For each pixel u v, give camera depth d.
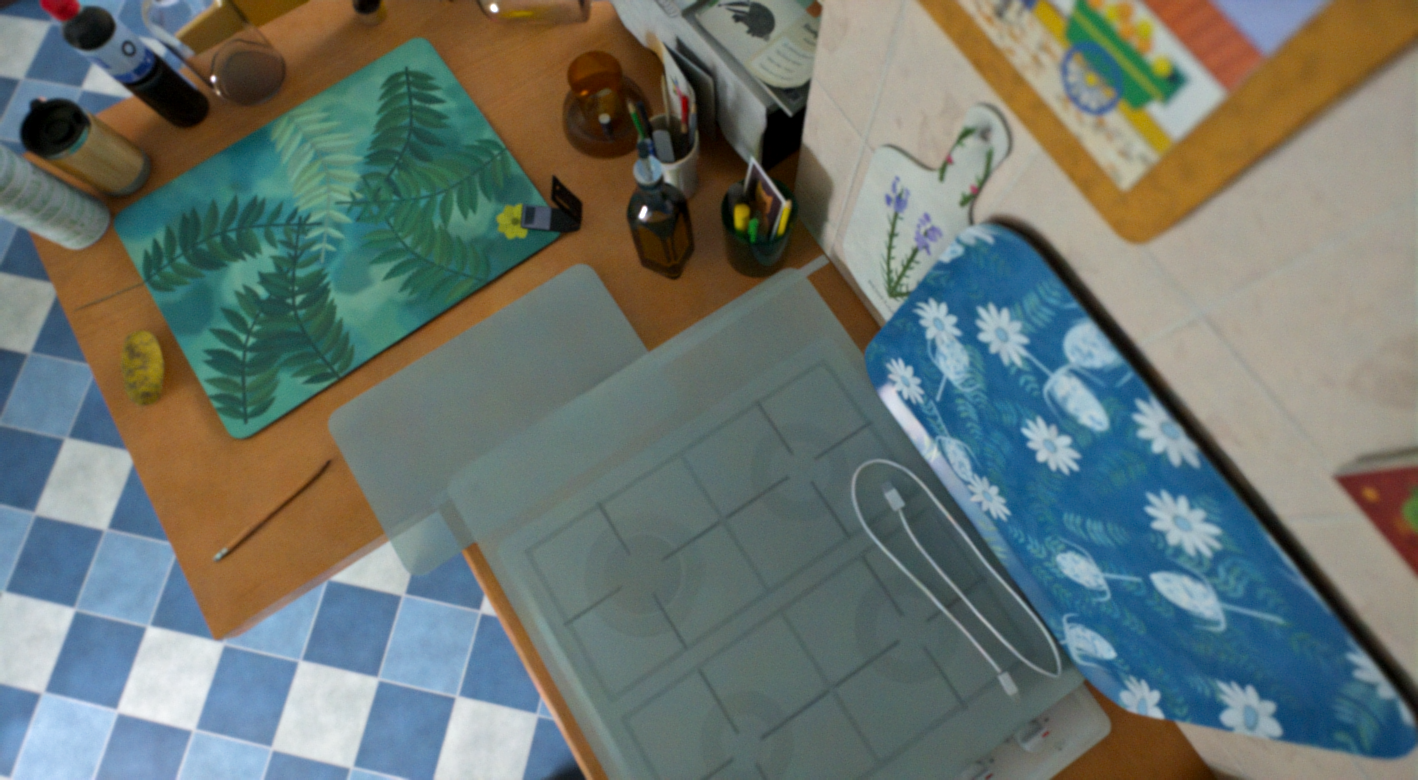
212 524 0.888
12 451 1.835
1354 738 0.515
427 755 1.667
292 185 0.983
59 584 1.760
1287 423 0.431
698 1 0.841
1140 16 0.339
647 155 0.714
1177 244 0.426
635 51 1.035
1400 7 0.251
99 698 1.700
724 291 0.951
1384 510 0.379
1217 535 0.538
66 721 1.690
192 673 1.712
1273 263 0.377
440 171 0.986
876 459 0.850
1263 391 0.433
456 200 0.976
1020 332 0.609
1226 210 0.384
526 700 1.692
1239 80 0.315
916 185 0.640
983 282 0.616
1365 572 0.444
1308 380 0.400
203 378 0.923
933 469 0.849
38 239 0.976
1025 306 0.587
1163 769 0.819
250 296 0.947
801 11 0.838
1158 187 0.389
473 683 1.702
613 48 1.036
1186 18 0.320
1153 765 0.820
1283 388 0.418
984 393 0.702
